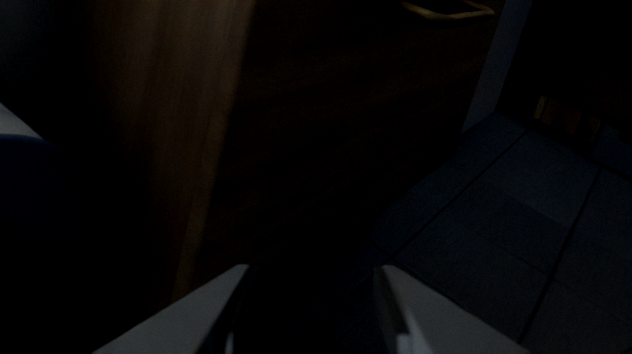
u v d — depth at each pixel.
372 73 0.356
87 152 0.328
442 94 0.498
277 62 0.262
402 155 0.464
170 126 0.276
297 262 0.361
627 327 0.572
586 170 0.968
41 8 0.324
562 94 1.987
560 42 2.252
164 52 0.278
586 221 0.780
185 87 0.268
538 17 2.645
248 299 0.087
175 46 0.272
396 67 0.386
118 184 0.308
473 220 0.706
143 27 0.288
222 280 0.090
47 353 0.361
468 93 0.573
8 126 0.238
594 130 2.169
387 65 0.372
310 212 0.351
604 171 0.988
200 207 0.257
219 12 0.251
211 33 0.255
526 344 0.512
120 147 0.305
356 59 0.330
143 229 0.294
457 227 0.680
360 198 0.417
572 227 0.757
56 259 0.259
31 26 0.322
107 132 0.313
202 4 0.258
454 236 0.659
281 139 0.290
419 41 0.406
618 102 1.875
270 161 0.288
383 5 0.335
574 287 0.619
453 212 0.713
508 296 0.574
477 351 0.058
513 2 0.848
